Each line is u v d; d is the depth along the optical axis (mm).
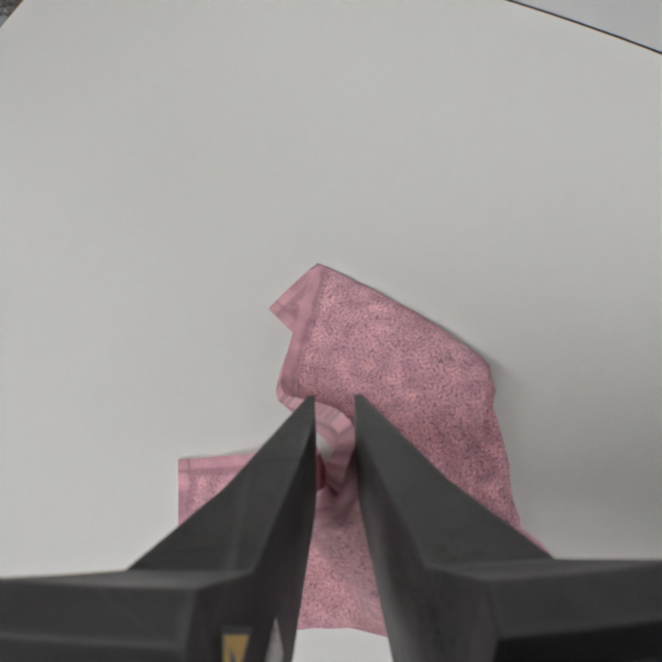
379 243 318
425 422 262
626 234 302
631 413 273
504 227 312
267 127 352
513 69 344
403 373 273
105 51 394
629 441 269
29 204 359
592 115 327
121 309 326
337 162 338
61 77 392
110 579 56
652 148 316
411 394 268
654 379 276
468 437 256
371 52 361
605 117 326
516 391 284
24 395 317
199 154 353
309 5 382
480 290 302
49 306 333
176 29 391
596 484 265
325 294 295
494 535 75
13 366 324
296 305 308
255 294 318
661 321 285
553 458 271
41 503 296
